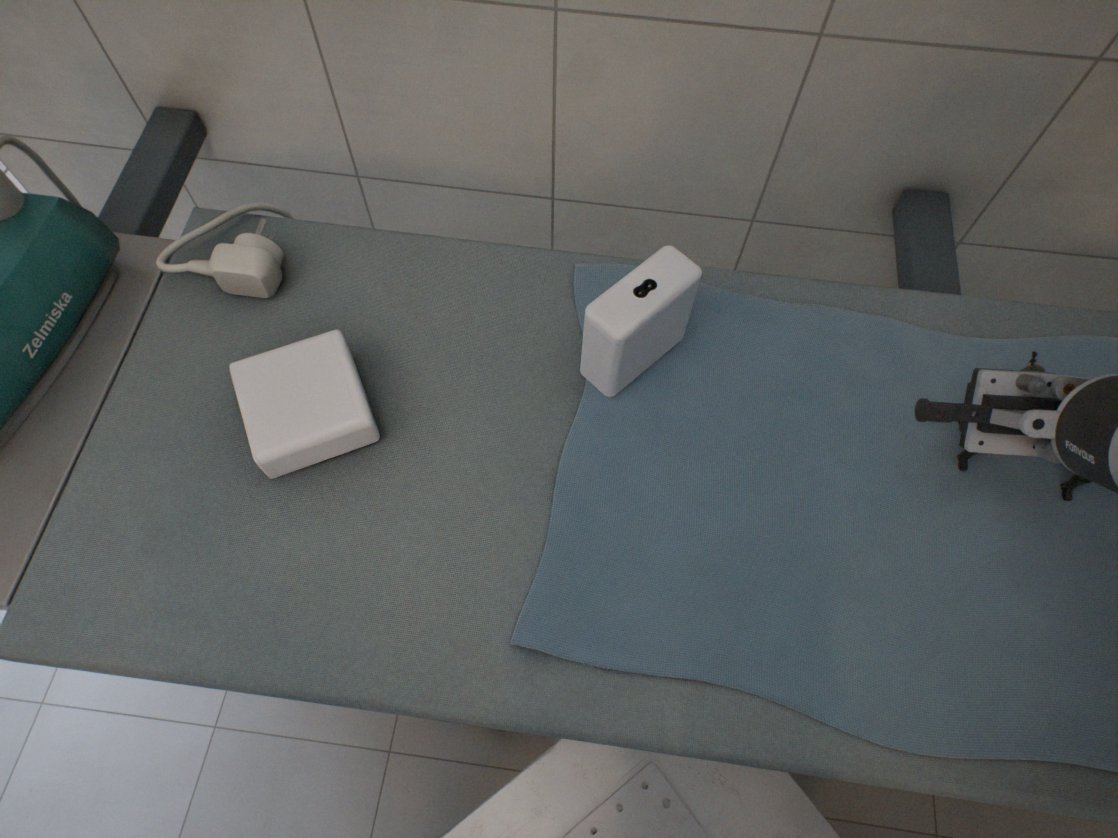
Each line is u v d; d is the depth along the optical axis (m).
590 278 0.583
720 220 0.748
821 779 1.249
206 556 0.482
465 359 0.551
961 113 0.608
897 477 0.512
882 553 0.489
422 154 0.723
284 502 0.499
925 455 0.520
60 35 0.659
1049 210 0.684
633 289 0.482
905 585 0.479
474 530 0.492
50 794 1.226
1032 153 0.633
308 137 0.724
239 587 0.474
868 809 1.231
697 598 0.473
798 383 0.544
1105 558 0.489
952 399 0.539
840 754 0.436
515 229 0.801
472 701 0.445
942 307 0.577
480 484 0.507
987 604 0.475
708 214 0.743
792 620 0.468
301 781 1.237
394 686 0.449
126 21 0.637
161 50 0.658
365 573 0.479
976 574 0.483
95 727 1.270
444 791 1.233
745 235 0.763
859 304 0.577
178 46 0.651
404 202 0.787
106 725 1.272
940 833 1.217
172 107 0.714
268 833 1.204
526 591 0.475
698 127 0.652
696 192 0.719
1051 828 1.224
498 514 0.498
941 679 0.454
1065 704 0.448
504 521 0.495
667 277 0.486
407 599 0.472
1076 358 0.556
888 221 0.721
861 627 0.467
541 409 0.533
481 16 0.587
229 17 0.619
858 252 0.763
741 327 0.565
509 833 0.792
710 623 0.466
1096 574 0.484
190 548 0.485
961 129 0.621
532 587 0.474
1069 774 0.433
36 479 0.515
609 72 0.616
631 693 0.449
